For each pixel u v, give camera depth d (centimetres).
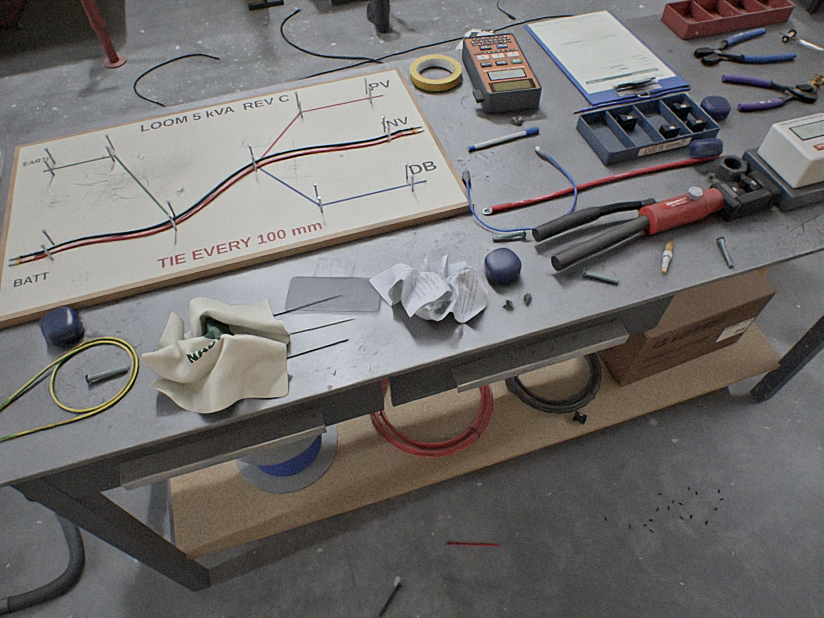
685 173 103.8
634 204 95.2
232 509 141.3
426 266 88.3
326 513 140.4
